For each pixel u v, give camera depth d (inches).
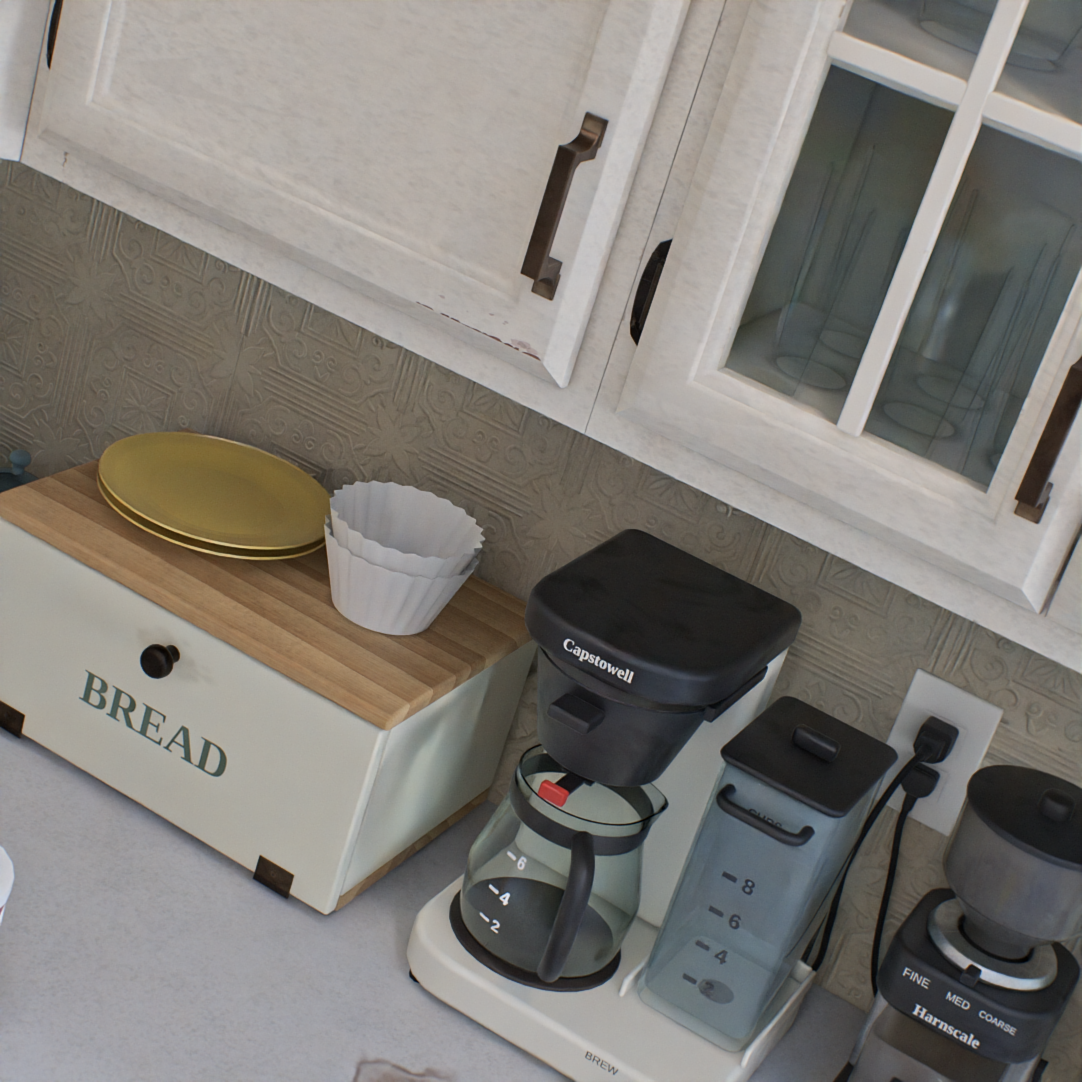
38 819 63.49
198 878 63.13
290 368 70.94
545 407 52.98
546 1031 59.20
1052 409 44.98
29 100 58.07
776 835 56.37
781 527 50.79
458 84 51.24
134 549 63.77
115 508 64.14
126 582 62.58
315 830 61.78
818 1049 64.30
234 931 61.38
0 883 53.16
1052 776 59.27
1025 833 55.87
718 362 49.87
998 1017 57.02
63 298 74.70
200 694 62.51
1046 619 48.30
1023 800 57.39
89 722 64.86
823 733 60.27
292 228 54.14
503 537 68.70
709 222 48.80
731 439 49.90
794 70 46.99
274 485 68.63
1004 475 47.21
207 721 62.67
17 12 56.88
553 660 59.60
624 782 58.31
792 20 46.72
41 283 75.00
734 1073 59.47
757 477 50.14
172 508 65.29
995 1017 57.05
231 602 62.56
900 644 63.18
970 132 45.67
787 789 56.94
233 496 67.23
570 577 58.72
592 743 57.47
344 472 70.97
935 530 48.11
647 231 50.51
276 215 54.27
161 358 73.35
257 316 71.04
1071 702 61.16
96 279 73.81
